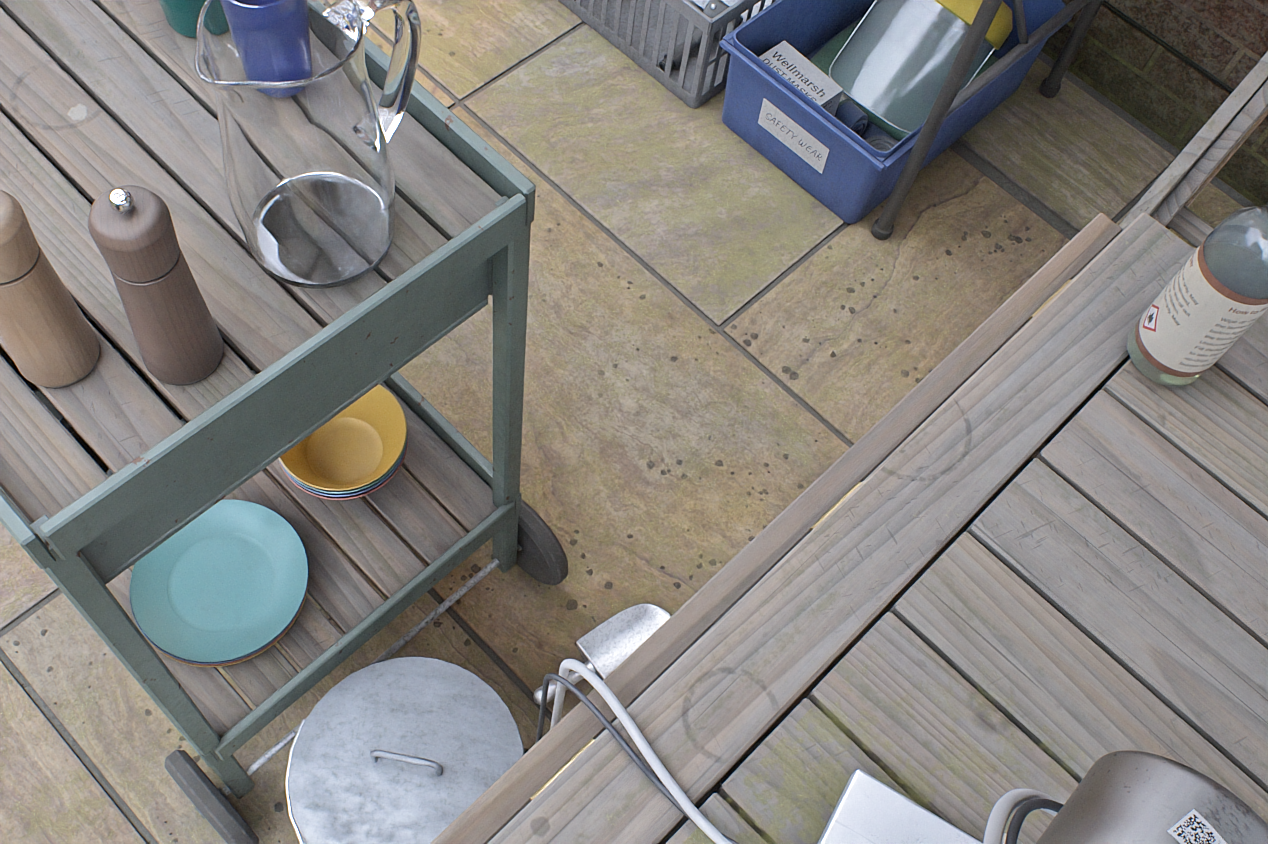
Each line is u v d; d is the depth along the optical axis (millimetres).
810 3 2080
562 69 2136
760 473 1802
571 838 819
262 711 1308
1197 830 407
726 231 2005
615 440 1804
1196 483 998
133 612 1344
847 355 1914
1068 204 2106
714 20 1949
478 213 980
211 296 920
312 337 883
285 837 1500
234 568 1386
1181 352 991
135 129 986
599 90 2121
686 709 868
